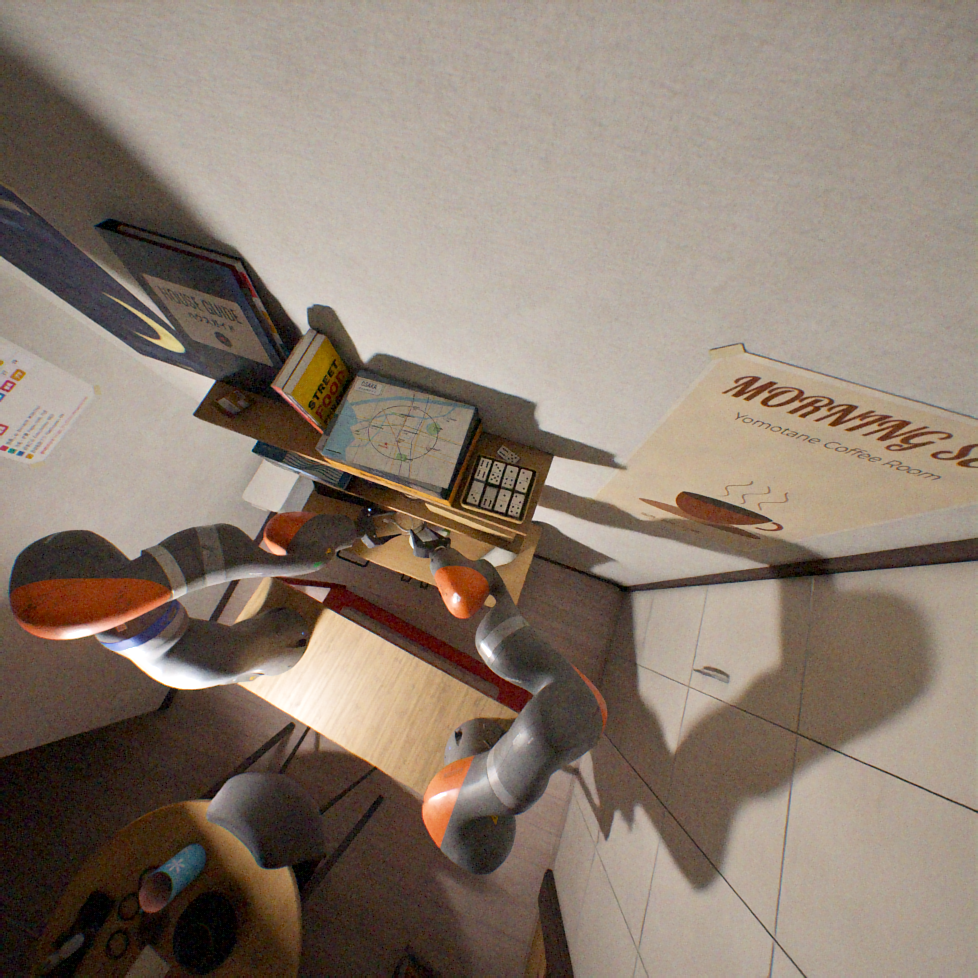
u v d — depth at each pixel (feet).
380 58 0.872
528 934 5.377
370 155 1.091
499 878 5.567
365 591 6.791
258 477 6.084
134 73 1.113
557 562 6.774
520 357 1.712
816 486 1.825
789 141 0.762
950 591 1.846
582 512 3.533
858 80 0.661
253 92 1.043
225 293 1.861
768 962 2.085
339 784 5.908
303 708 4.116
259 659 3.592
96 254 2.217
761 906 2.235
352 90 0.953
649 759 4.003
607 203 0.987
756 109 0.737
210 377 3.711
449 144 0.990
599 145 0.878
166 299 2.066
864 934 1.714
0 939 5.333
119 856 3.730
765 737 2.629
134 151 1.389
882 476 1.591
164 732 6.110
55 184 1.737
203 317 2.088
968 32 0.582
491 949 5.327
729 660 3.286
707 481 2.154
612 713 5.386
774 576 3.069
